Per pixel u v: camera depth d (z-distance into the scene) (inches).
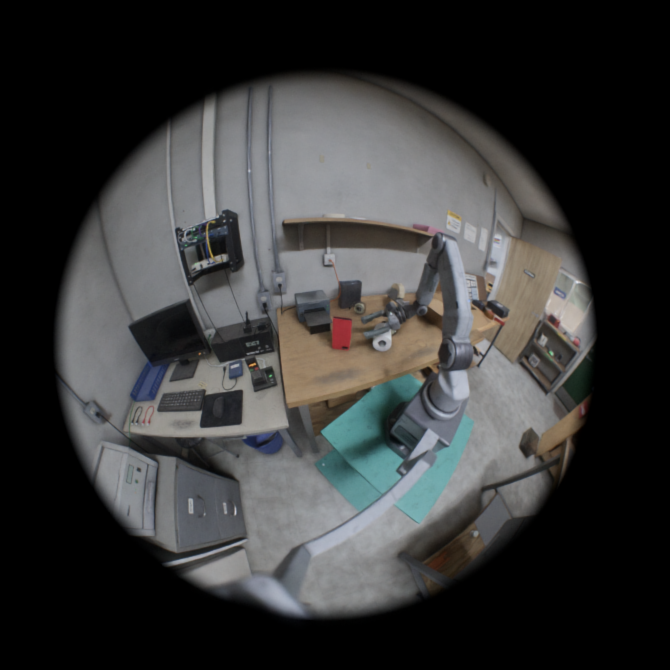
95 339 11.03
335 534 4.73
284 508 29.23
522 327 52.72
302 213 27.91
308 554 3.56
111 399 13.68
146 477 9.37
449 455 15.58
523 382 49.76
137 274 19.98
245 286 34.36
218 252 27.29
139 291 22.52
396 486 6.72
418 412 13.93
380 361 25.00
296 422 52.01
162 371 28.73
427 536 17.48
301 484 35.56
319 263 36.32
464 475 29.07
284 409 25.50
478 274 52.82
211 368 32.34
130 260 16.88
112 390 14.67
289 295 39.25
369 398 25.11
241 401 26.09
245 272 32.39
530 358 53.16
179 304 22.51
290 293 39.00
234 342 31.83
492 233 38.98
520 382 50.53
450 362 11.79
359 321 34.25
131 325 19.00
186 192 15.65
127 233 12.65
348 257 37.12
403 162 21.59
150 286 23.70
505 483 14.86
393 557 14.90
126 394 19.23
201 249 23.66
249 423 23.05
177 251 22.56
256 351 34.93
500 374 58.86
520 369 57.94
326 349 27.51
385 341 26.94
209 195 17.78
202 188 16.85
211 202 18.95
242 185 20.02
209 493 19.40
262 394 27.70
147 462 11.28
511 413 39.39
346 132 15.55
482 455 31.80
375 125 13.89
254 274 33.39
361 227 32.82
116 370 17.23
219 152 12.66
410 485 6.54
